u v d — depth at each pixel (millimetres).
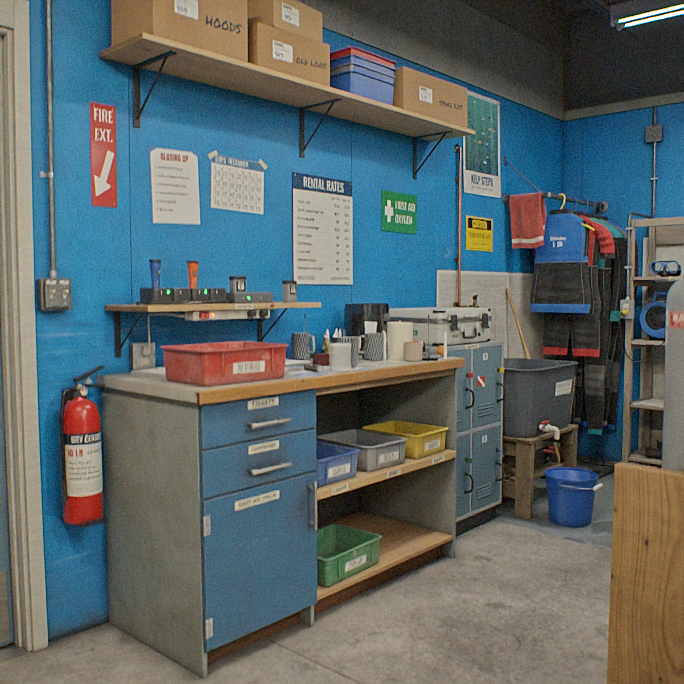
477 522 3720
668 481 1756
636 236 4859
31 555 2392
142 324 2694
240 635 2330
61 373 2465
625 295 4699
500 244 4584
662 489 1767
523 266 4817
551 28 5048
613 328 4796
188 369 2291
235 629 2313
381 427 3351
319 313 3392
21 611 2425
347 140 3484
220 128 2920
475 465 3623
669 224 4308
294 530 2493
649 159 4772
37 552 2408
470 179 4286
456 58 4138
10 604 2437
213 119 2892
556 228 4520
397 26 3729
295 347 3113
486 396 3672
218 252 2941
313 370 2643
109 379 2499
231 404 2264
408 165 3846
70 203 2462
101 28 2513
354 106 3214
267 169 3115
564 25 5195
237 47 2632
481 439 3655
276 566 2437
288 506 2467
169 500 2319
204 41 2517
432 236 4034
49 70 2357
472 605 2782
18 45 2285
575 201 4635
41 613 2425
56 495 2469
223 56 2562
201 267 2882
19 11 2281
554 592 2894
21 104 2303
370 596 2872
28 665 2317
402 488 3461
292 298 2964
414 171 3877
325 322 3425
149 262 2704
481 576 3068
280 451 2428
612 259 4765
